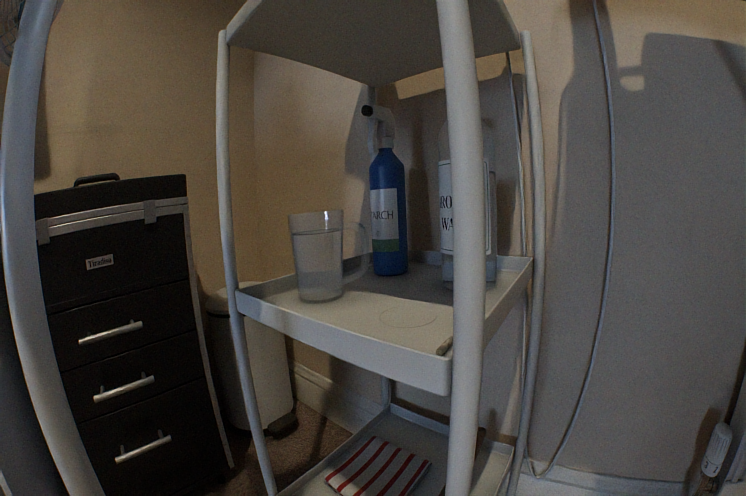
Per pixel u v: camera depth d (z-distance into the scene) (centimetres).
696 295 27.6
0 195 7.7
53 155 46.5
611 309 38.9
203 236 89.6
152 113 71.4
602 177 37.8
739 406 17.2
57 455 10.2
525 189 47.1
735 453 14.5
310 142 81.7
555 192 43.7
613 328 38.8
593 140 37.8
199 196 87.5
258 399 80.1
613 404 38.9
